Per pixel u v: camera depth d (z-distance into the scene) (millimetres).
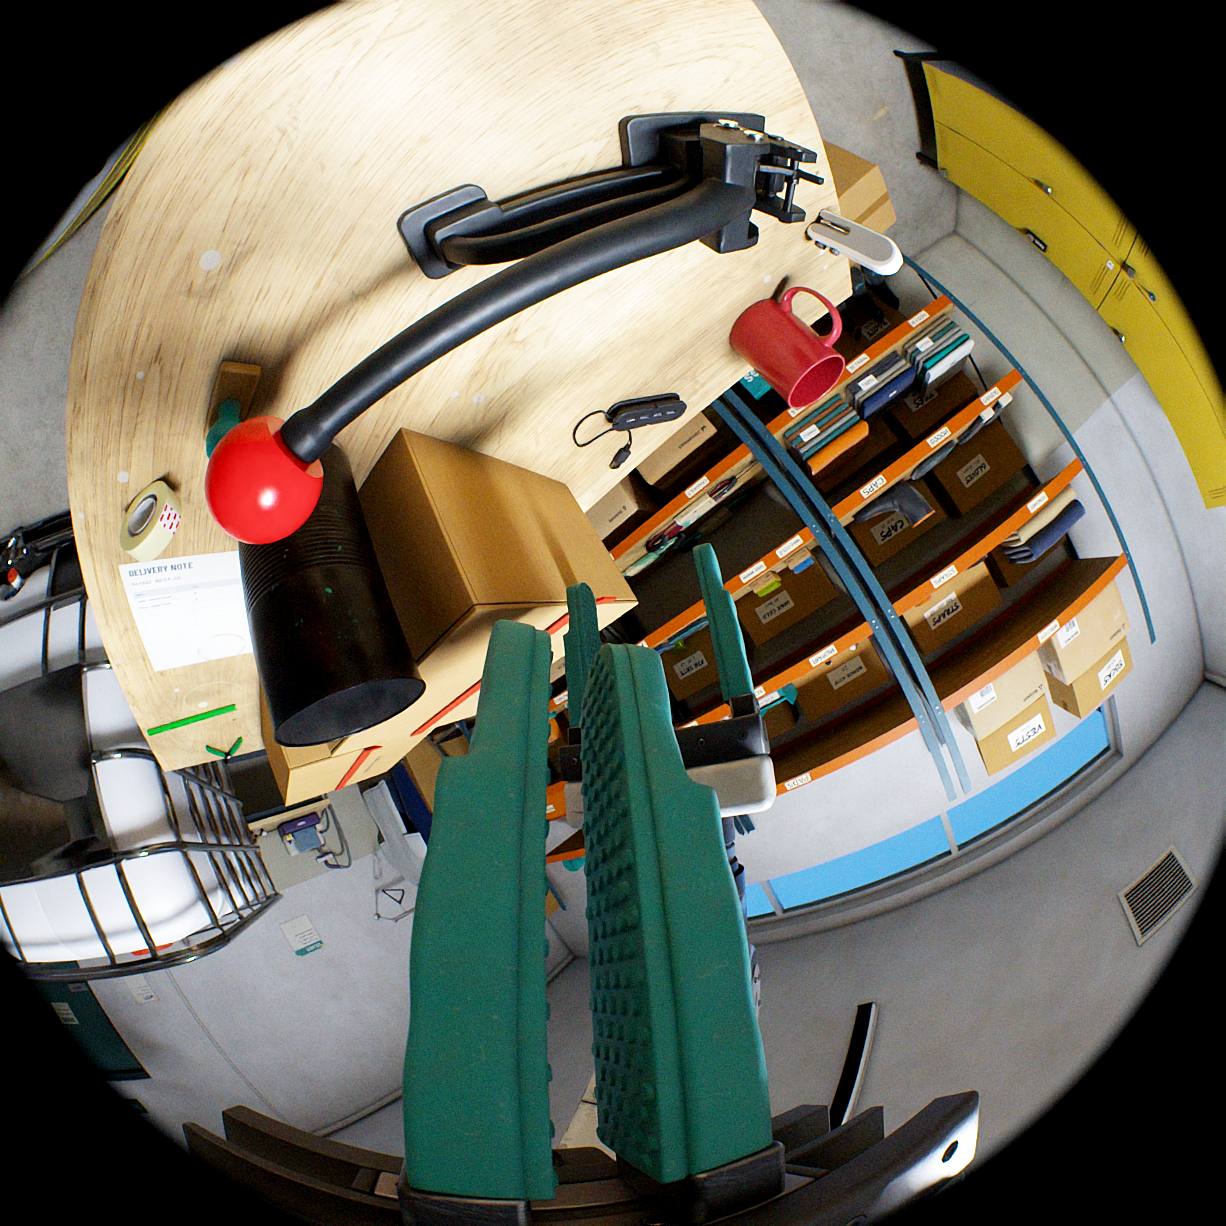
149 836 421
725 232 158
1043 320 736
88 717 388
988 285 882
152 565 215
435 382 265
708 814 57
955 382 1067
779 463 1580
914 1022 707
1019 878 938
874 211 611
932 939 1079
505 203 154
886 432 1302
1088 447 781
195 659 348
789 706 1702
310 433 126
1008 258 666
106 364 77
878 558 1406
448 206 136
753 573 1393
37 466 263
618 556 1688
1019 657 865
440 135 93
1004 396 784
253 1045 853
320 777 542
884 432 1307
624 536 1873
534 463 424
